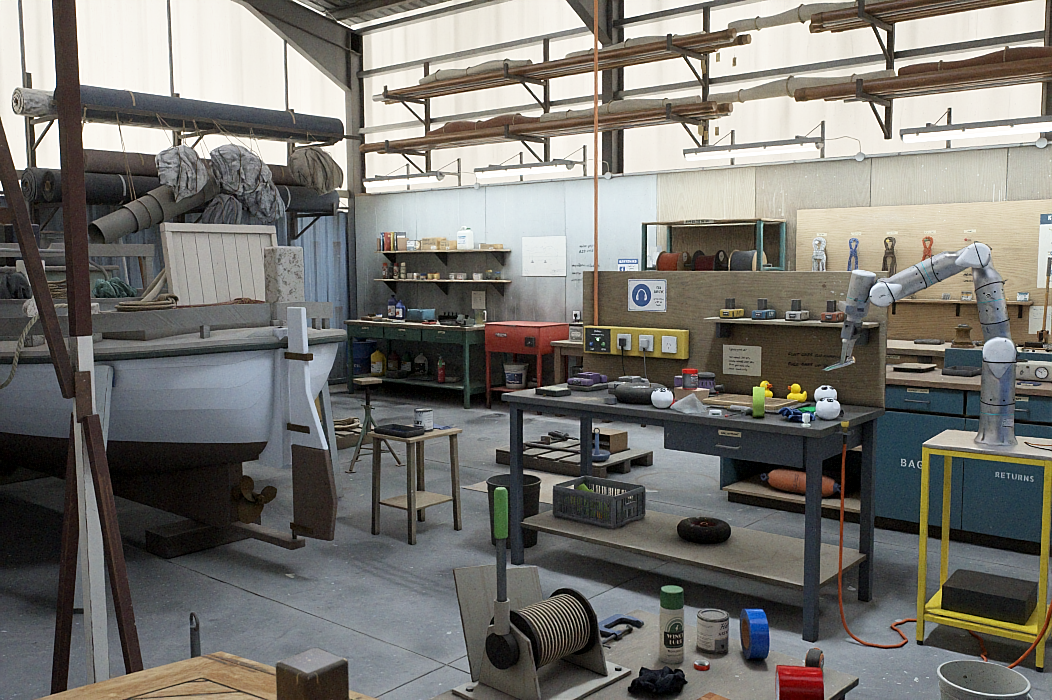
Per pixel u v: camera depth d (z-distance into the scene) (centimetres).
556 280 1023.6
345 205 1228.3
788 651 388.4
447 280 1093.4
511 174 993.6
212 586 471.8
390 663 379.9
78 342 297.7
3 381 479.7
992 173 740.3
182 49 1064.1
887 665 374.4
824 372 453.8
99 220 863.9
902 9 730.2
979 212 746.5
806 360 459.1
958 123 774.7
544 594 456.8
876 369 437.7
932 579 473.6
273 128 1036.3
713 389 475.4
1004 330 385.9
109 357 453.7
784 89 817.2
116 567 295.4
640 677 242.0
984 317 387.6
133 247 696.5
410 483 535.3
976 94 764.2
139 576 487.7
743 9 888.2
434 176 1061.3
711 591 459.1
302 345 471.4
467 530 566.0
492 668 240.9
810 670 227.9
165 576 487.4
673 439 431.2
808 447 391.4
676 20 934.2
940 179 765.2
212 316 468.2
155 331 474.1
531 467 729.2
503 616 232.6
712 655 263.6
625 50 888.2
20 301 521.0
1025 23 738.1
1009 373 378.6
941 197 765.7
